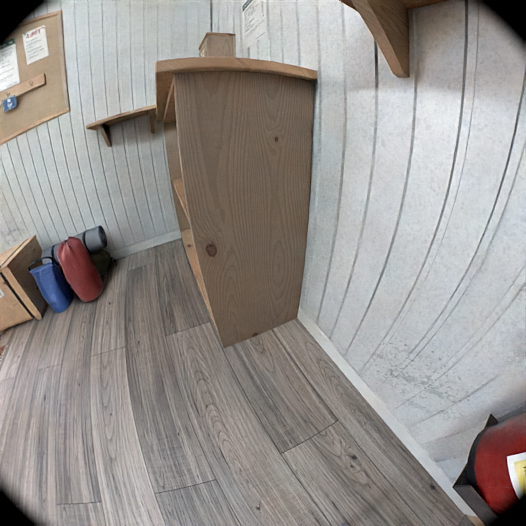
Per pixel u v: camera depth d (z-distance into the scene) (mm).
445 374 277
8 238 663
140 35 513
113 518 173
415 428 349
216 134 363
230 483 347
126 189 1082
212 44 509
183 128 325
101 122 645
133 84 712
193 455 412
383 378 469
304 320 817
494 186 145
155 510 235
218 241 509
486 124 117
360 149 356
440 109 168
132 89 730
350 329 574
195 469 373
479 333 211
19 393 368
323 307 693
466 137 158
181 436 460
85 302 914
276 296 726
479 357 204
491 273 181
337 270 565
